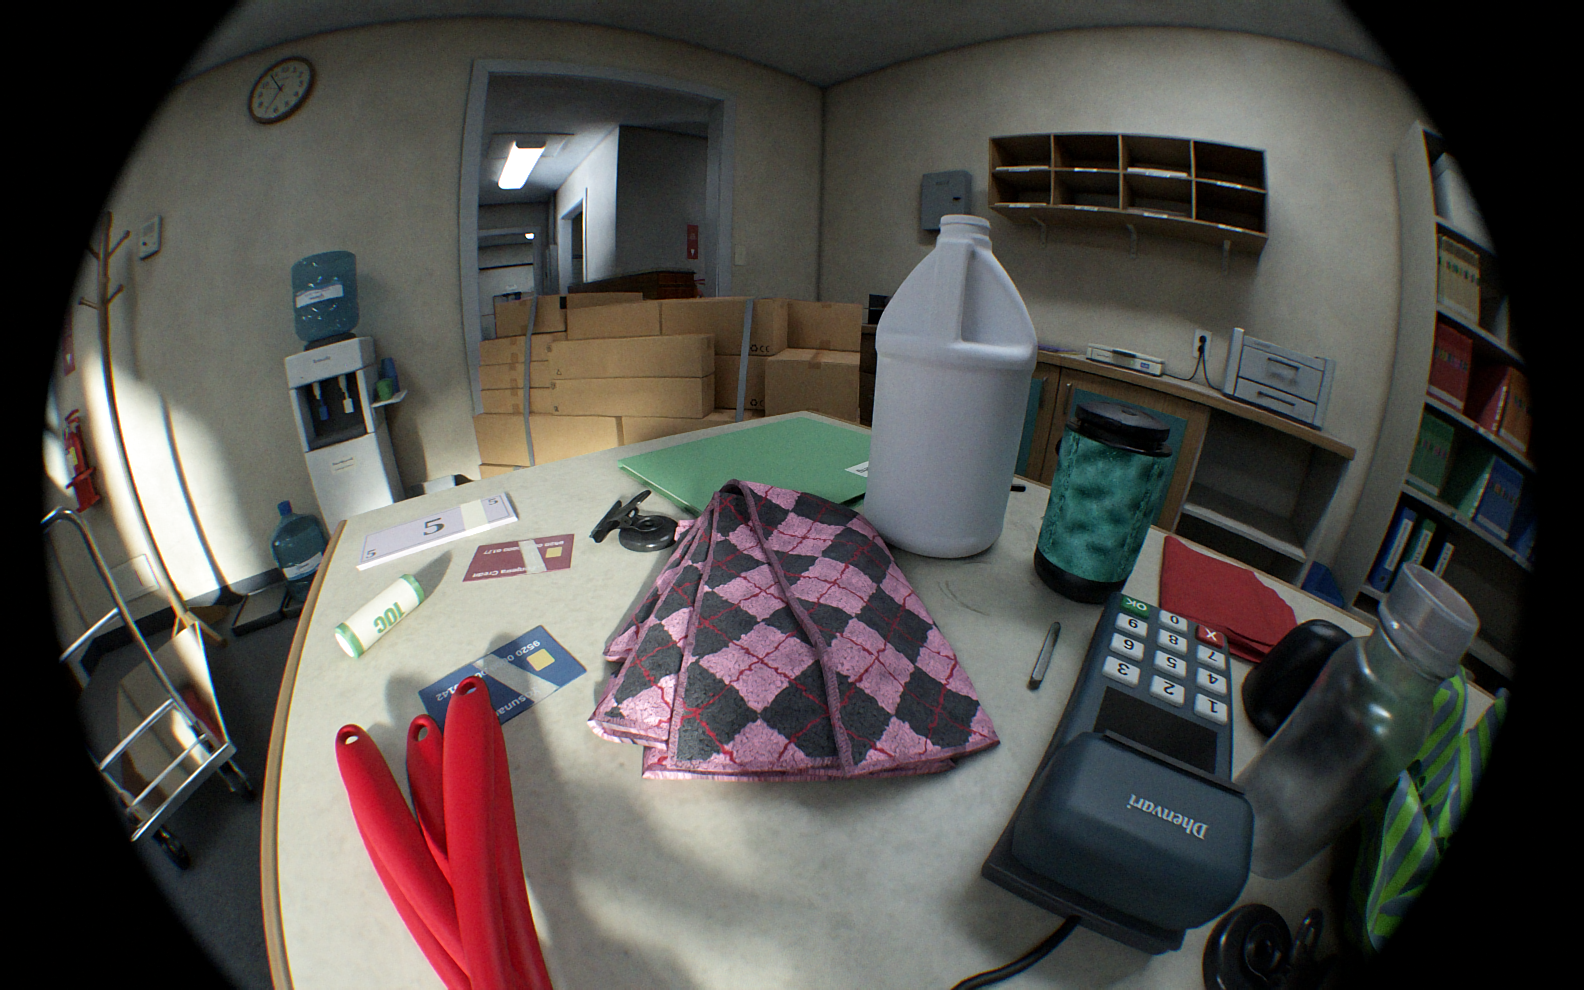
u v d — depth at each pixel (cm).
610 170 272.7
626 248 296.2
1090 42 96.8
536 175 327.5
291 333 96.8
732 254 220.5
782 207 227.6
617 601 26.8
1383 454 61.3
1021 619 25.7
